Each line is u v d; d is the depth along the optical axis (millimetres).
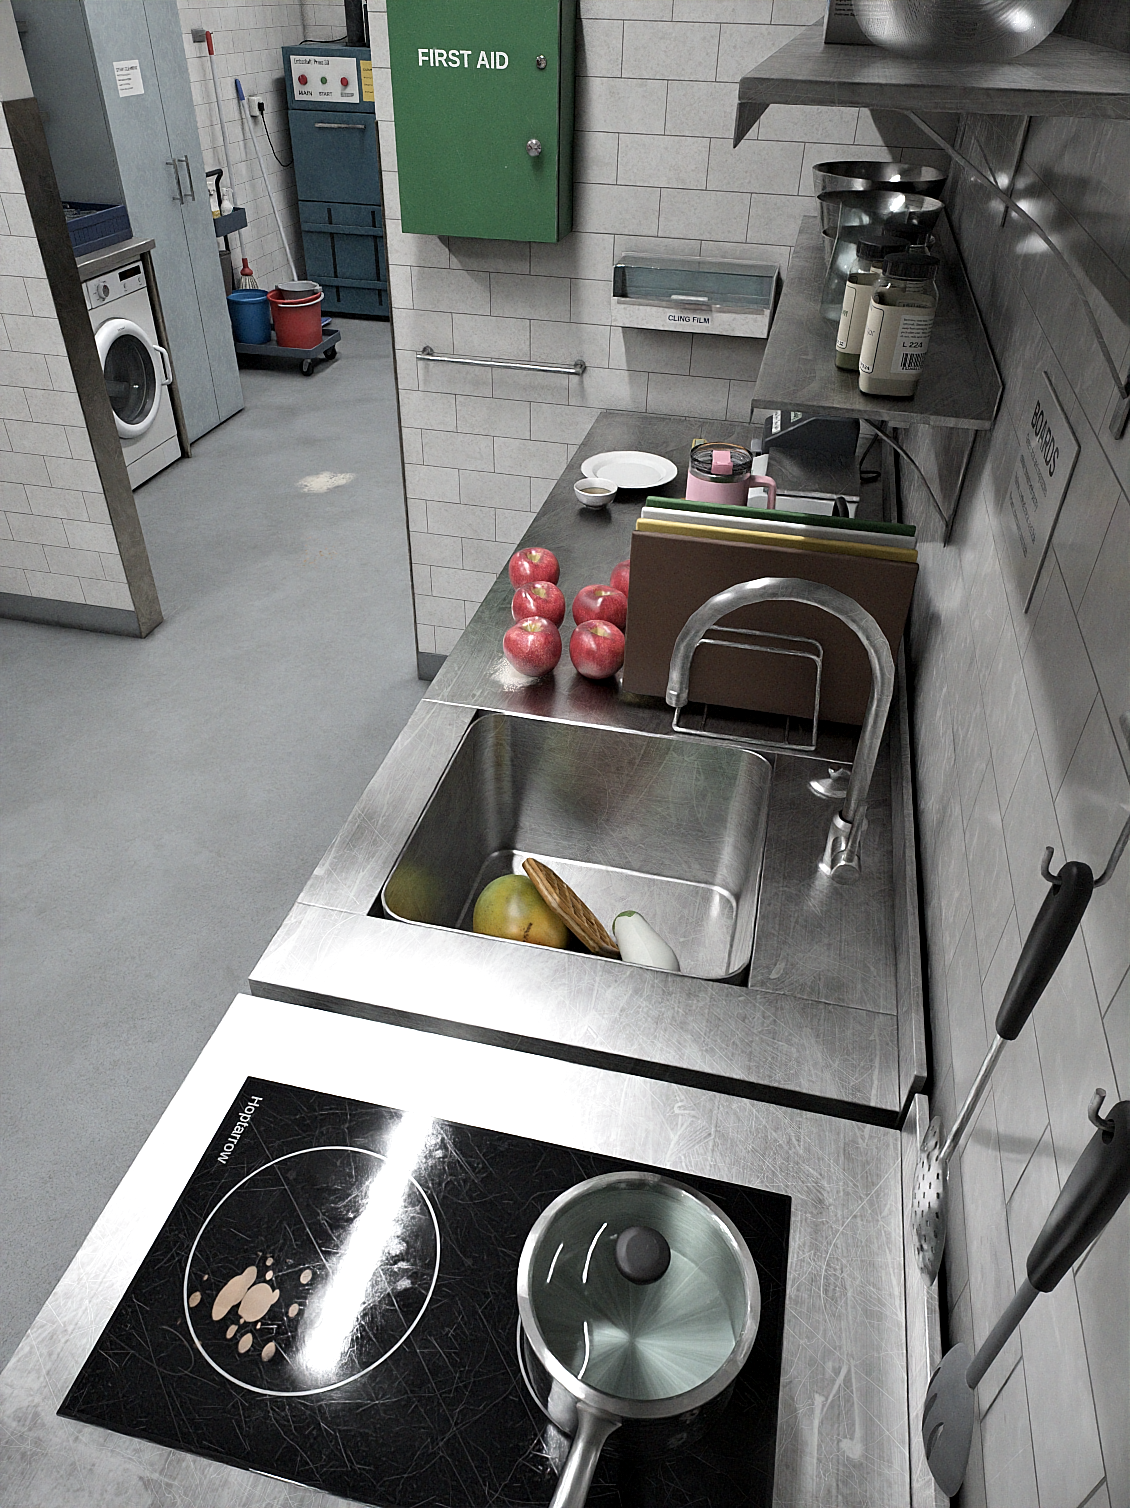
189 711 3085
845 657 1442
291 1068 1030
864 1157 964
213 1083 1014
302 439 4883
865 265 1633
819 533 1429
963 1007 921
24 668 3255
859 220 1764
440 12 2067
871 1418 789
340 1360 811
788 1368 816
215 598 3639
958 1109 883
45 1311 840
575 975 1133
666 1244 744
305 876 2535
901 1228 910
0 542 3316
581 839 1630
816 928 1196
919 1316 807
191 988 2250
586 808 1593
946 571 1383
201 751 2929
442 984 1119
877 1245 897
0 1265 1765
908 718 1515
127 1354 811
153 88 4143
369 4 2217
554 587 1685
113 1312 837
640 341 2498
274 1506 736
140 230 4199
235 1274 862
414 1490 742
